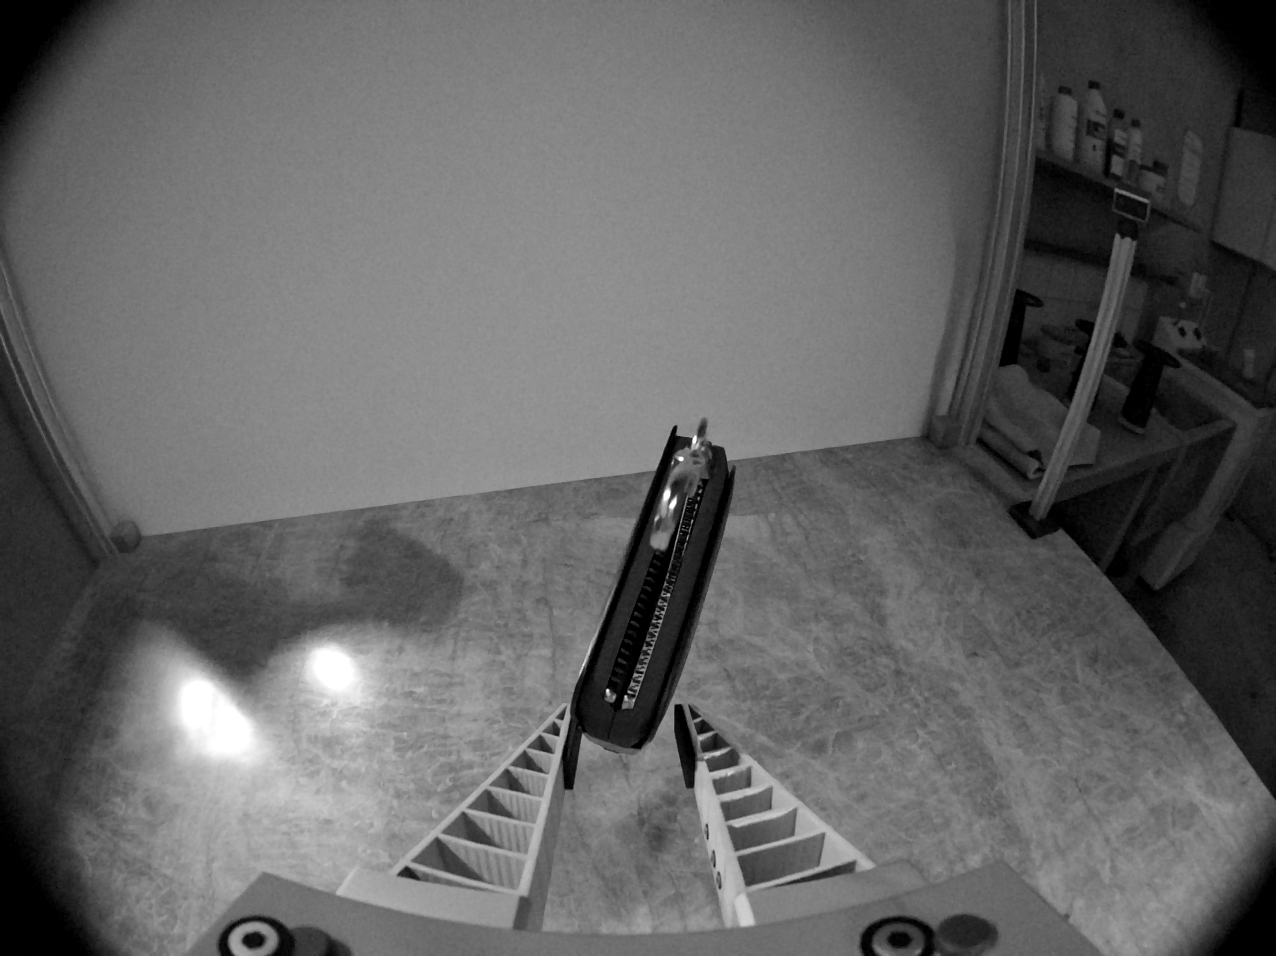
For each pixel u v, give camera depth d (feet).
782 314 1.934
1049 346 3.822
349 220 1.409
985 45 1.340
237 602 1.555
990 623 1.474
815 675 1.394
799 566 1.757
